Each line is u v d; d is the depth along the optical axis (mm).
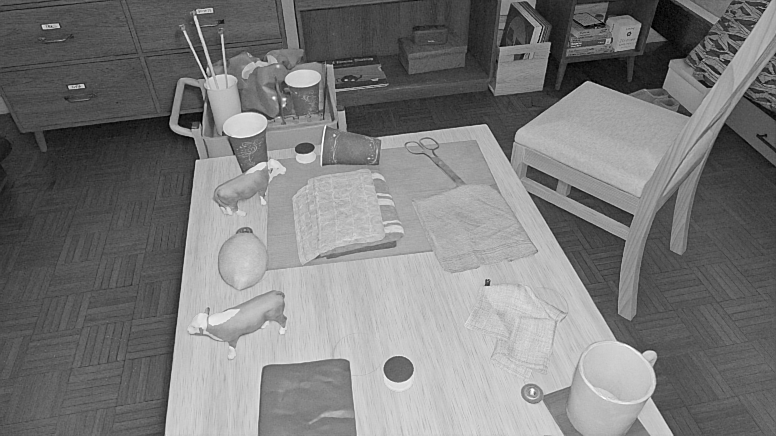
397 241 923
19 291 1853
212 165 1104
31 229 2086
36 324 1747
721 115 1535
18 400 1548
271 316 754
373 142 1050
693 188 1752
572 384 653
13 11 2042
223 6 2172
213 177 1075
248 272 818
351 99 2677
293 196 1009
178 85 1275
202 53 2278
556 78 2860
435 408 702
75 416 1507
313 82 1273
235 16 2206
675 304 1745
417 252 906
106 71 2252
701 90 2489
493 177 1046
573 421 661
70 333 1718
